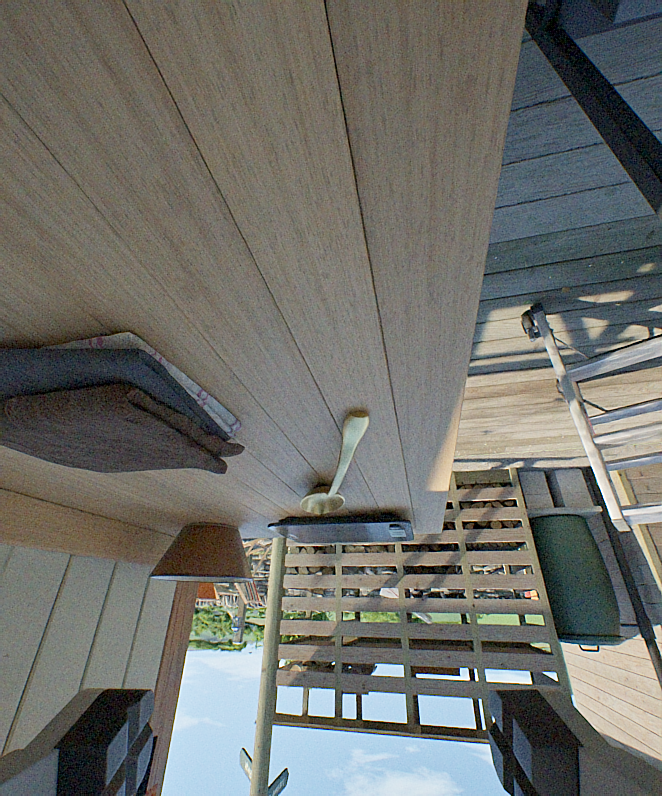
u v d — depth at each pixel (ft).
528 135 2.881
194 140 0.355
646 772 0.192
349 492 1.433
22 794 0.188
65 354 0.583
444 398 0.780
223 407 0.815
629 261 3.913
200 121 0.339
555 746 0.210
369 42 0.290
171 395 0.671
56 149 0.361
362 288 0.514
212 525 1.975
